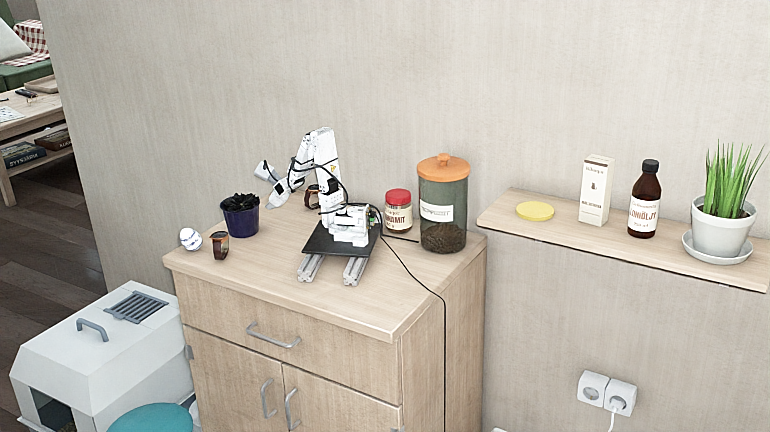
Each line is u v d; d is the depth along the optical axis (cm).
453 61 165.0
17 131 400.1
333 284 161.2
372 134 185.3
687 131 144.5
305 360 165.6
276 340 162.6
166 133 227.2
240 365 179.8
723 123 140.4
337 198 169.9
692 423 170.8
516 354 189.9
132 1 211.2
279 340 167.7
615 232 149.2
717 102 139.4
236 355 179.0
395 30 169.6
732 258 135.2
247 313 169.9
